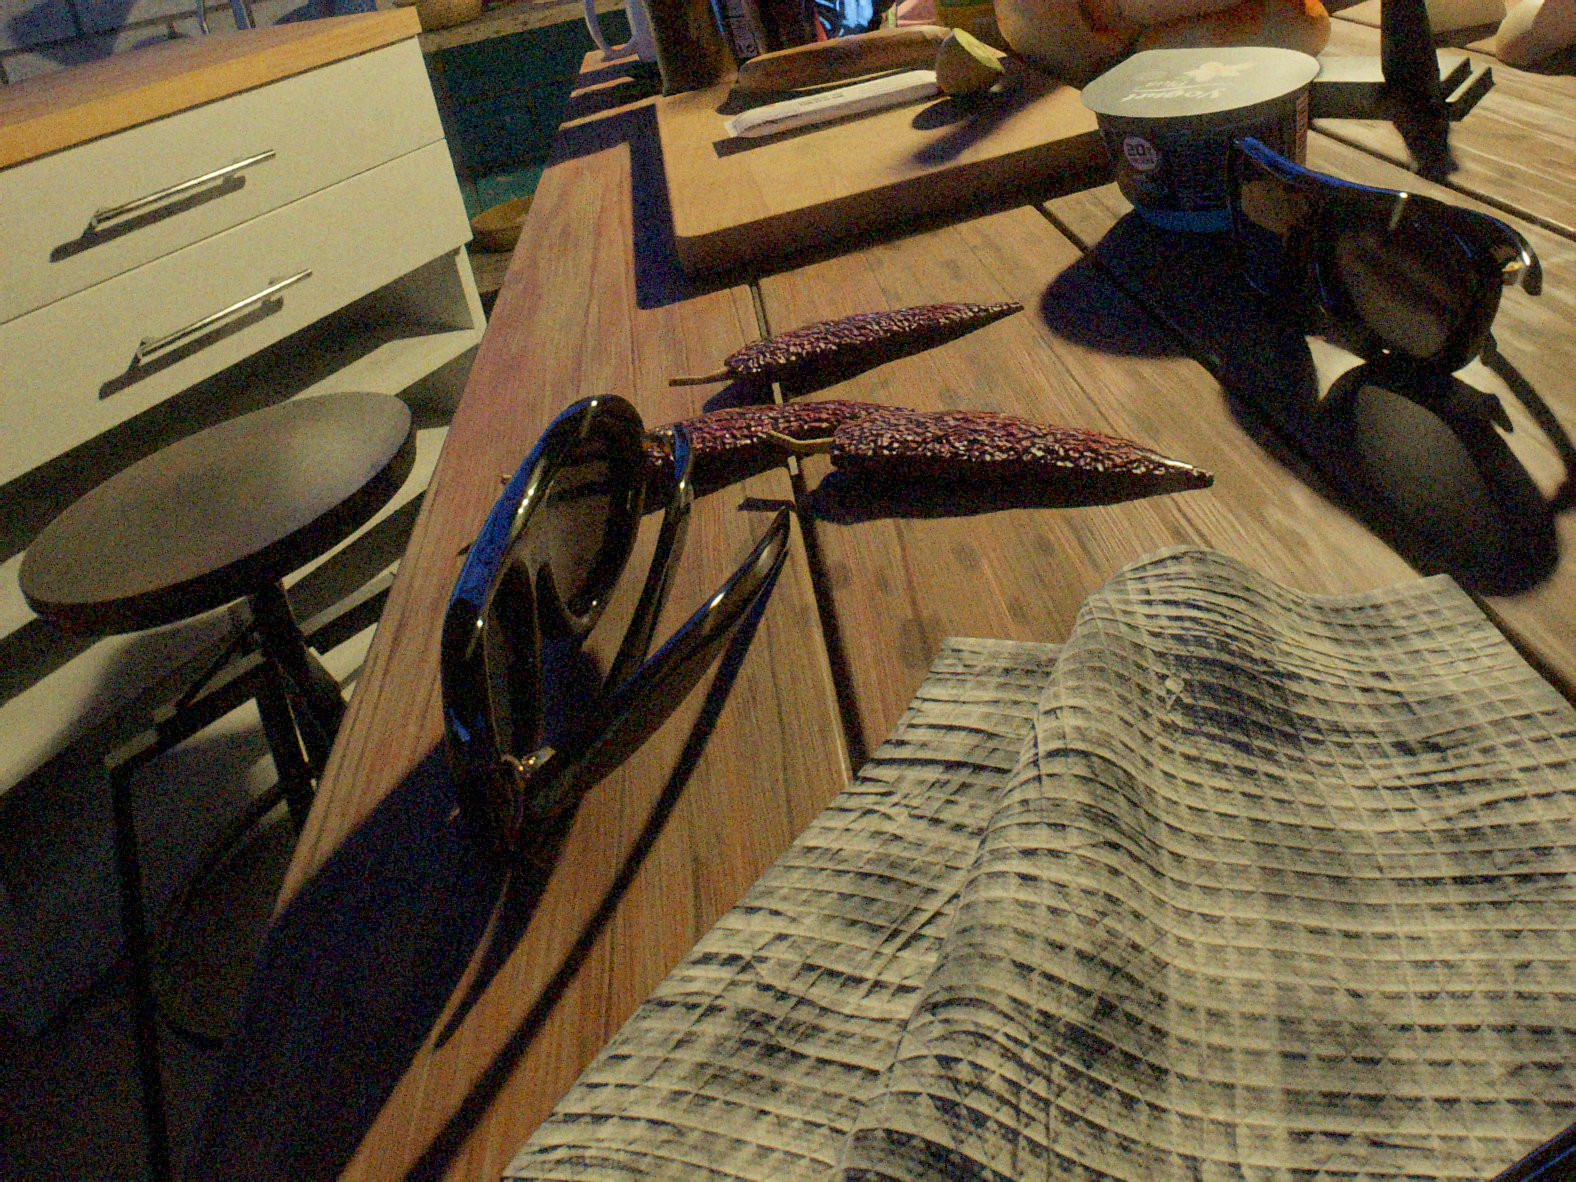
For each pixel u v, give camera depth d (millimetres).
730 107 847
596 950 236
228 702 998
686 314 547
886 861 240
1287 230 411
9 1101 1187
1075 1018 190
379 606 1086
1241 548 313
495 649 277
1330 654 266
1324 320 422
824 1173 187
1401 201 363
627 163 842
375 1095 216
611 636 330
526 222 749
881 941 224
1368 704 252
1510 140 550
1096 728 237
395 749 304
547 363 525
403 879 263
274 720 1178
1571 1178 138
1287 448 352
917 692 284
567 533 331
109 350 1317
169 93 1379
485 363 539
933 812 250
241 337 1443
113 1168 1099
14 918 1226
